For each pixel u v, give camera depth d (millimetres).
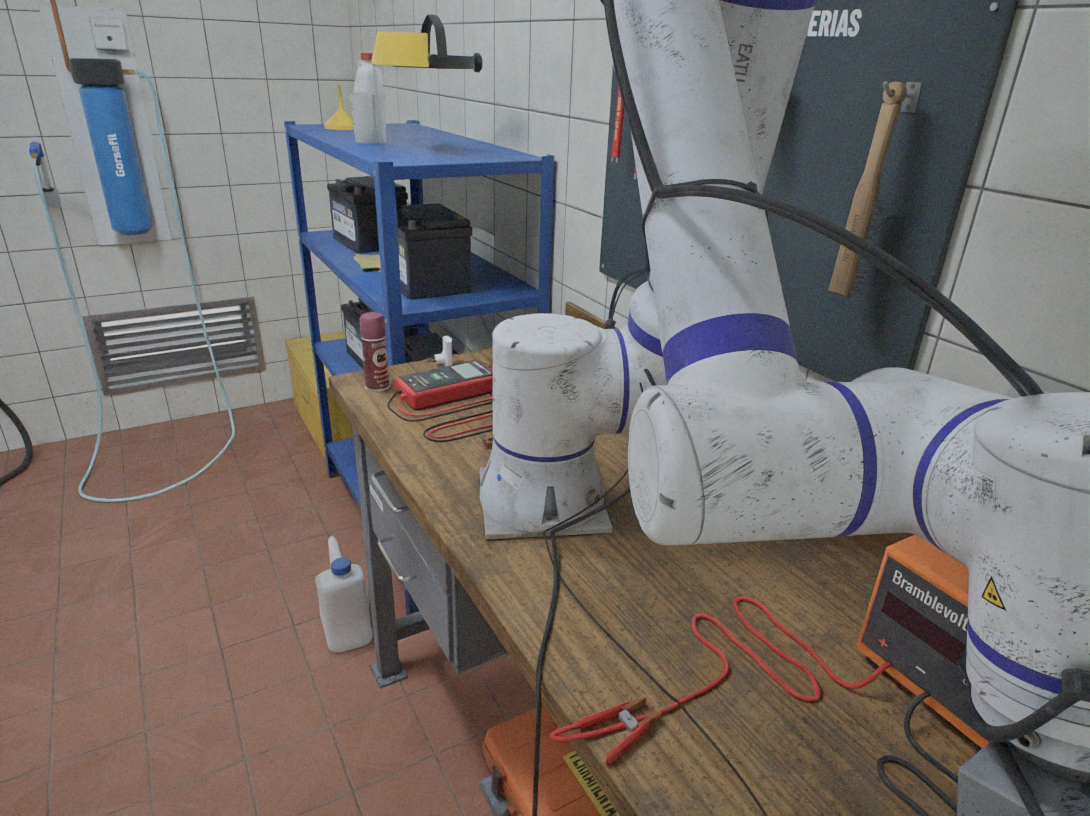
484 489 1104
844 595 978
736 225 469
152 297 2941
